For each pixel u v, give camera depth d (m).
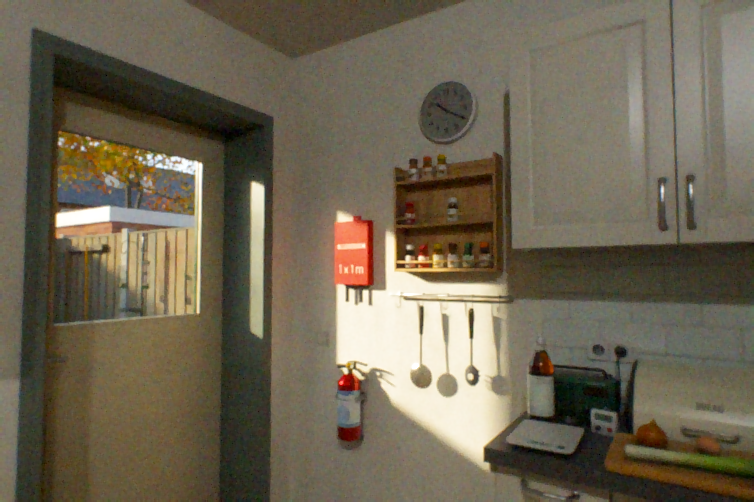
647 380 1.399
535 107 1.507
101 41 1.739
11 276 1.489
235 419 2.410
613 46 1.385
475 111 1.958
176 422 2.252
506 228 1.893
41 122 1.561
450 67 2.058
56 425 1.832
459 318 1.988
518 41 1.539
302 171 2.510
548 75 1.483
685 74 1.283
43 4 1.587
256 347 2.348
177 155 2.308
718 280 1.510
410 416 2.096
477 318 1.944
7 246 1.483
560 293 1.771
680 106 1.286
